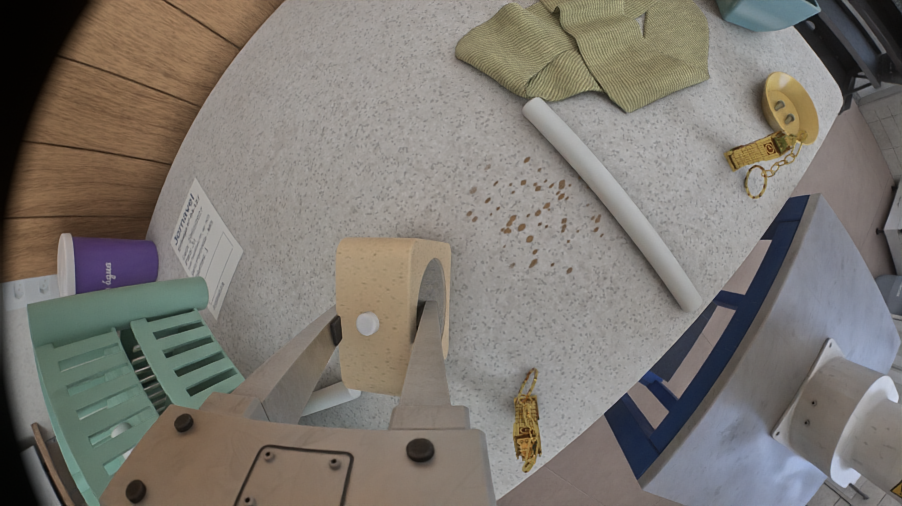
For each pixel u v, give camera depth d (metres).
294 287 0.231
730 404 0.240
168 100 0.147
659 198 0.231
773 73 0.192
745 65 0.212
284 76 0.197
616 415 0.376
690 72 0.198
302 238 0.225
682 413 0.270
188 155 0.199
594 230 0.233
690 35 0.204
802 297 0.228
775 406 0.244
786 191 0.232
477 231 0.231
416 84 0.210
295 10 0.182
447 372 0.246
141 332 0.088
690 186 0.230
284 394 0.086
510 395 0.251
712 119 0.221
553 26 0.201
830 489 0.616
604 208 0.231
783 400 0.243
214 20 0.129
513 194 0.228
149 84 0.107
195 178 0.204
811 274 0.225
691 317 0.247
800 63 0.209
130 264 0.165
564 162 0.225
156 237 0.210
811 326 0.233
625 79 0.204
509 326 0.242
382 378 0.151
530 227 0.232
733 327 0.269
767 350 0.234
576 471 1.114
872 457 0.139
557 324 0.243
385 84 0.208
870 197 0.989
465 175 0.224
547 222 0.231
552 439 0.258
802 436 0.221
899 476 0.104
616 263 0.238
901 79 0.415
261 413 0.069
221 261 0.222
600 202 0.230
